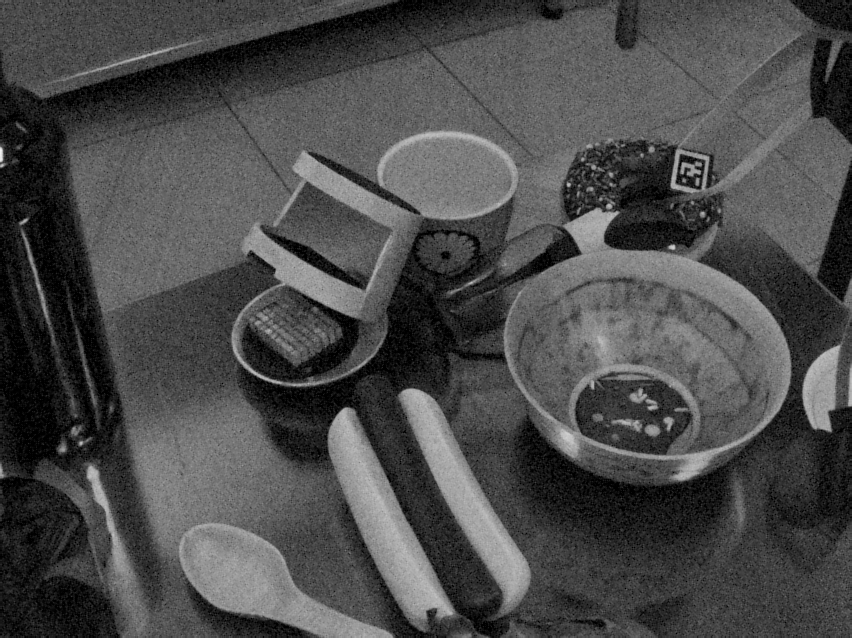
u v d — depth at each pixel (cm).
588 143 87.2
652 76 229.0
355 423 62.5
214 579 60.7
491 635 59.3
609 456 60.1
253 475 65.7
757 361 66.8
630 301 70.9
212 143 210.4
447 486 61.1
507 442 67.8
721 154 212.8
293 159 207.8
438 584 56.5
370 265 72.2
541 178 84.2
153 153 208.1
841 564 54.7
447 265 73.8
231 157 207.8
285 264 65.0
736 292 68.0
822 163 212.2
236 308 74.5
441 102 220.7
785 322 75.1
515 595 56.3
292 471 66.0
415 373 71.1
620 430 67.6
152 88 221.7
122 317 73.7
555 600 60.8
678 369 70.1
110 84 222.4
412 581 56.1
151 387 69.8
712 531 63.9
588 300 70.4
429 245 72.6
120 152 208.1
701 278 69.2
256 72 225.9
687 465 60.1
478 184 78.0
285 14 208.2
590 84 226.3
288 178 204.2
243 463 66.2
